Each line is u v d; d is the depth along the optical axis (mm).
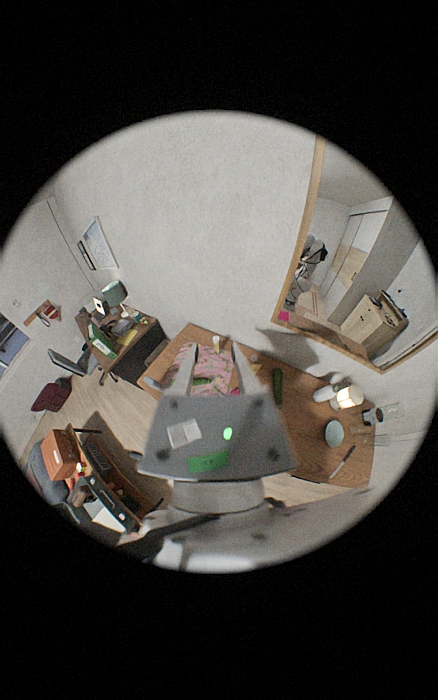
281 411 455
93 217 431
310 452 326
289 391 506
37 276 613
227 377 571
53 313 954
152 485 717
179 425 70
